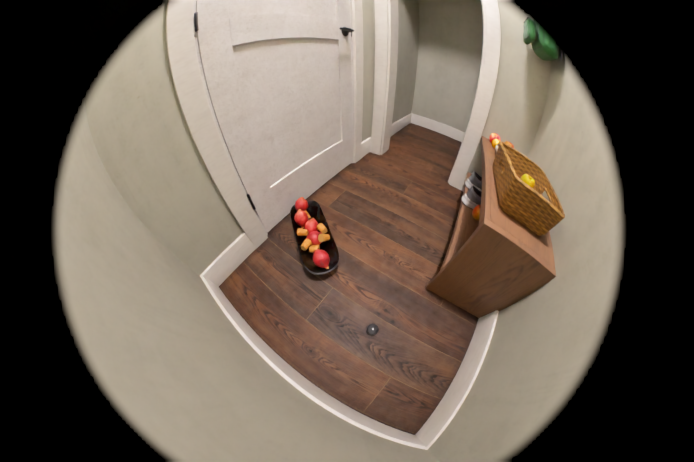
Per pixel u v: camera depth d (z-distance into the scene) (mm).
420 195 1098
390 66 831
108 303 69
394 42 698
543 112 345
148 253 291
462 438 150
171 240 473
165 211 417
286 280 783
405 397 450
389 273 788
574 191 189
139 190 301
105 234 120
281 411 227
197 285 522
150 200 351
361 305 706
